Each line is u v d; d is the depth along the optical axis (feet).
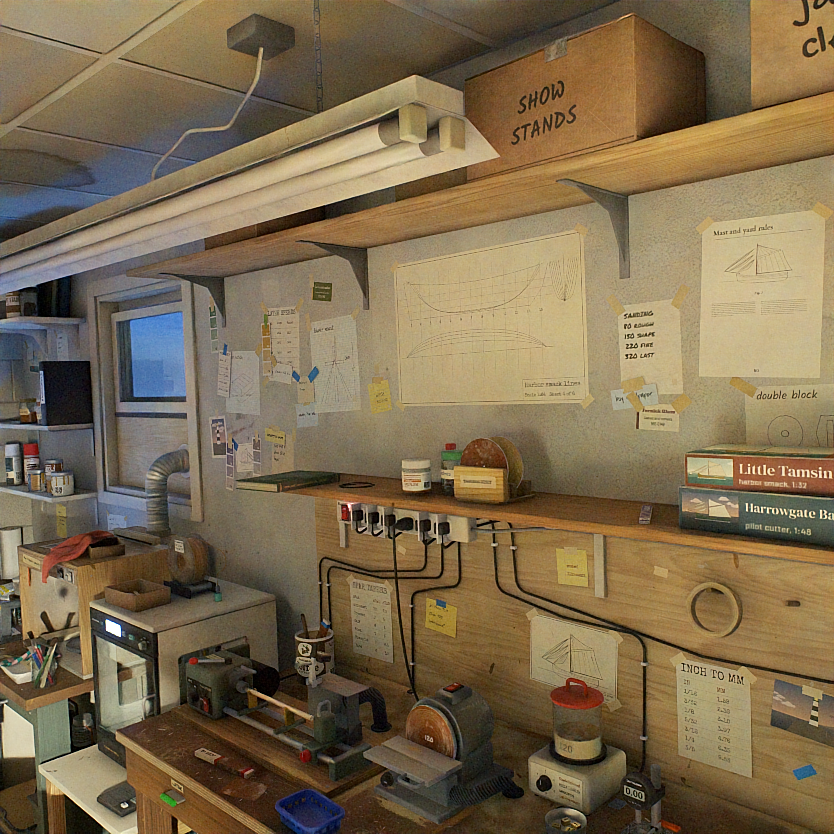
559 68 4.343
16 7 4.841
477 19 5.220
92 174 8.722
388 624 6.743
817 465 3.723
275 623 7.420
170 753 5.585
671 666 4.942
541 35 5.444
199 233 6.389
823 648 4.307
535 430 5.675
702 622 4.783
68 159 8.121
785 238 4.404
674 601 4.903
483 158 4.372
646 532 4.210
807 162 4.304
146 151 8.001
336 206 7.042
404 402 6.578
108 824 6.234
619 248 5.055
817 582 4.309
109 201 6.157
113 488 10.497
